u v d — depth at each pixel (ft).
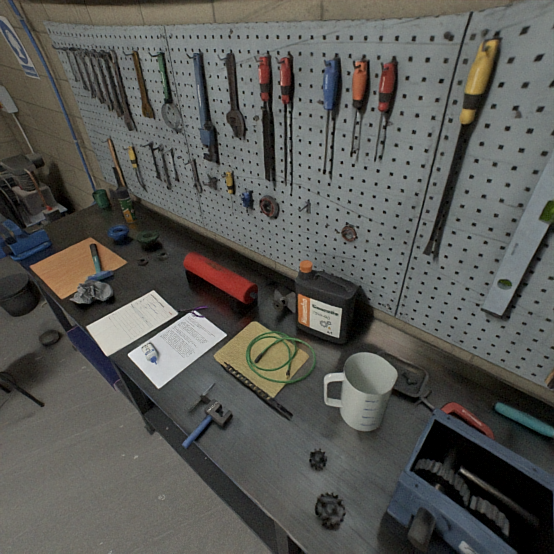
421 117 2.609
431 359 3.796
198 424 3.356
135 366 3.936
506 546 2.122
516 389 3.275
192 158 4.788
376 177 3.104
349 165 3.222
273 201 4.065
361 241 3.576
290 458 3.066
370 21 2.501
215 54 3.602
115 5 4.359
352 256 3.761
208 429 3.311
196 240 5.980
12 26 6.536
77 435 6.365
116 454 6.061
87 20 4.915
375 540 2.571
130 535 5.125
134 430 6.399
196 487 5.587
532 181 2.348
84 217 6.859
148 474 5.775
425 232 3.063
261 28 3.102
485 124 2.420
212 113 4.083
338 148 3.209
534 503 2.489
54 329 8.277
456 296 3.182
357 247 3.651
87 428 6.466
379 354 3.828
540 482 2.358
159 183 5.771
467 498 2.419
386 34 2.476
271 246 4.621
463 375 3.614
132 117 5.290
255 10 3.128
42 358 7.842
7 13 6.381
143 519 5.266
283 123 3.478
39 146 9.271
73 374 7.455
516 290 2.790
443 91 2.425
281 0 2.925
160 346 4.144
